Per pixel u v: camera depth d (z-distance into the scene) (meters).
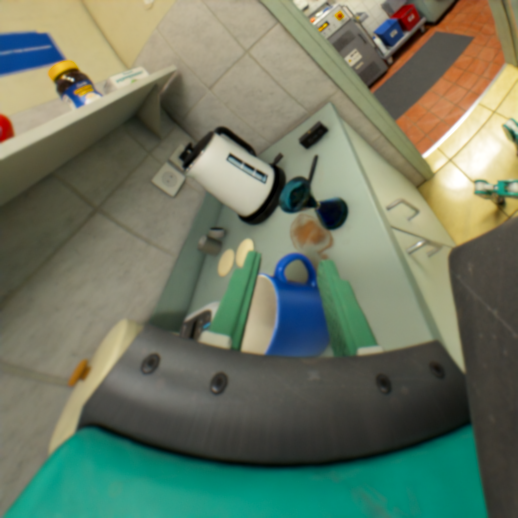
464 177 0.628
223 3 0.488
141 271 0.152
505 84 0.788
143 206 0.253
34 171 0.103
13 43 0.161
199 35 0.497
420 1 1.835
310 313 0.085
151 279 0.152
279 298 0.086
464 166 0.672
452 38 1.518
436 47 1.622
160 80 0.420
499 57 0.944
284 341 0.058
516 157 0.492
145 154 0.357
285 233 0.237
